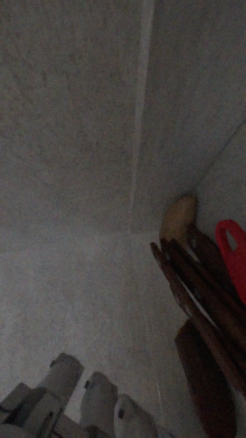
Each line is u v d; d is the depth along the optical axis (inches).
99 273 17.10
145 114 5.01
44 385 2.24
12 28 3.48
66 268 17.20
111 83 4.77
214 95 4.88
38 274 16.97
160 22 3.27
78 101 5.04
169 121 5.41
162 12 3.15
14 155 6.39
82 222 13.90
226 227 5.56
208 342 5.84
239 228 5.27
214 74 4.35
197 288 6.73
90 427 2.09
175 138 6.15
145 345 15.25
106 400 2.81
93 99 5.07
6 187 8.00
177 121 5.47
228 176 7.30
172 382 13.85
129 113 5.72
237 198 6.99
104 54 4.15
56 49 3.91
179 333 12.08
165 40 3.53
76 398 14.03
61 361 3.13
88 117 5.57
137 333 15.53
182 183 9.43
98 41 3.92
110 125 6.01
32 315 15.84
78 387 14.25
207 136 6.37
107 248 17.89
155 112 5.02
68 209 11.31
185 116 5.35
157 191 9.74
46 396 2.09
